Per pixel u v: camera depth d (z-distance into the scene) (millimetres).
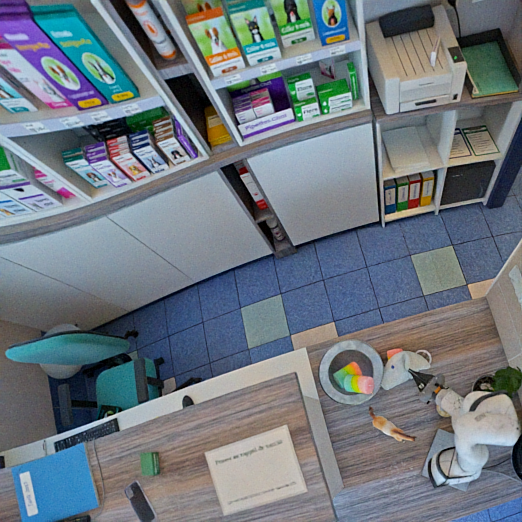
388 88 1208
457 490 1470
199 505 1029
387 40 1213
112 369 1790
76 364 1608
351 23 1011
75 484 1018
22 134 997
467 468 1020
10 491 1026
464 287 2315
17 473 1020
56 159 1140
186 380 2259
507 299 1314
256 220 1833
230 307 2302
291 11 921
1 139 1005
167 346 2279
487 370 1512
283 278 2318
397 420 1493
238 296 2309
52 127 993
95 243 1464
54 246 1395
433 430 1490
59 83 916
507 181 2048
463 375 1510
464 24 1306
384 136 1797
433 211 2363
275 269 2325
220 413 1054
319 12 914
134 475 1035
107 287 1827
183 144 1183
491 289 1445
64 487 1017
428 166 1821
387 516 1460
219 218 1683
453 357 1516
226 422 1052
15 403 1727
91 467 1035
